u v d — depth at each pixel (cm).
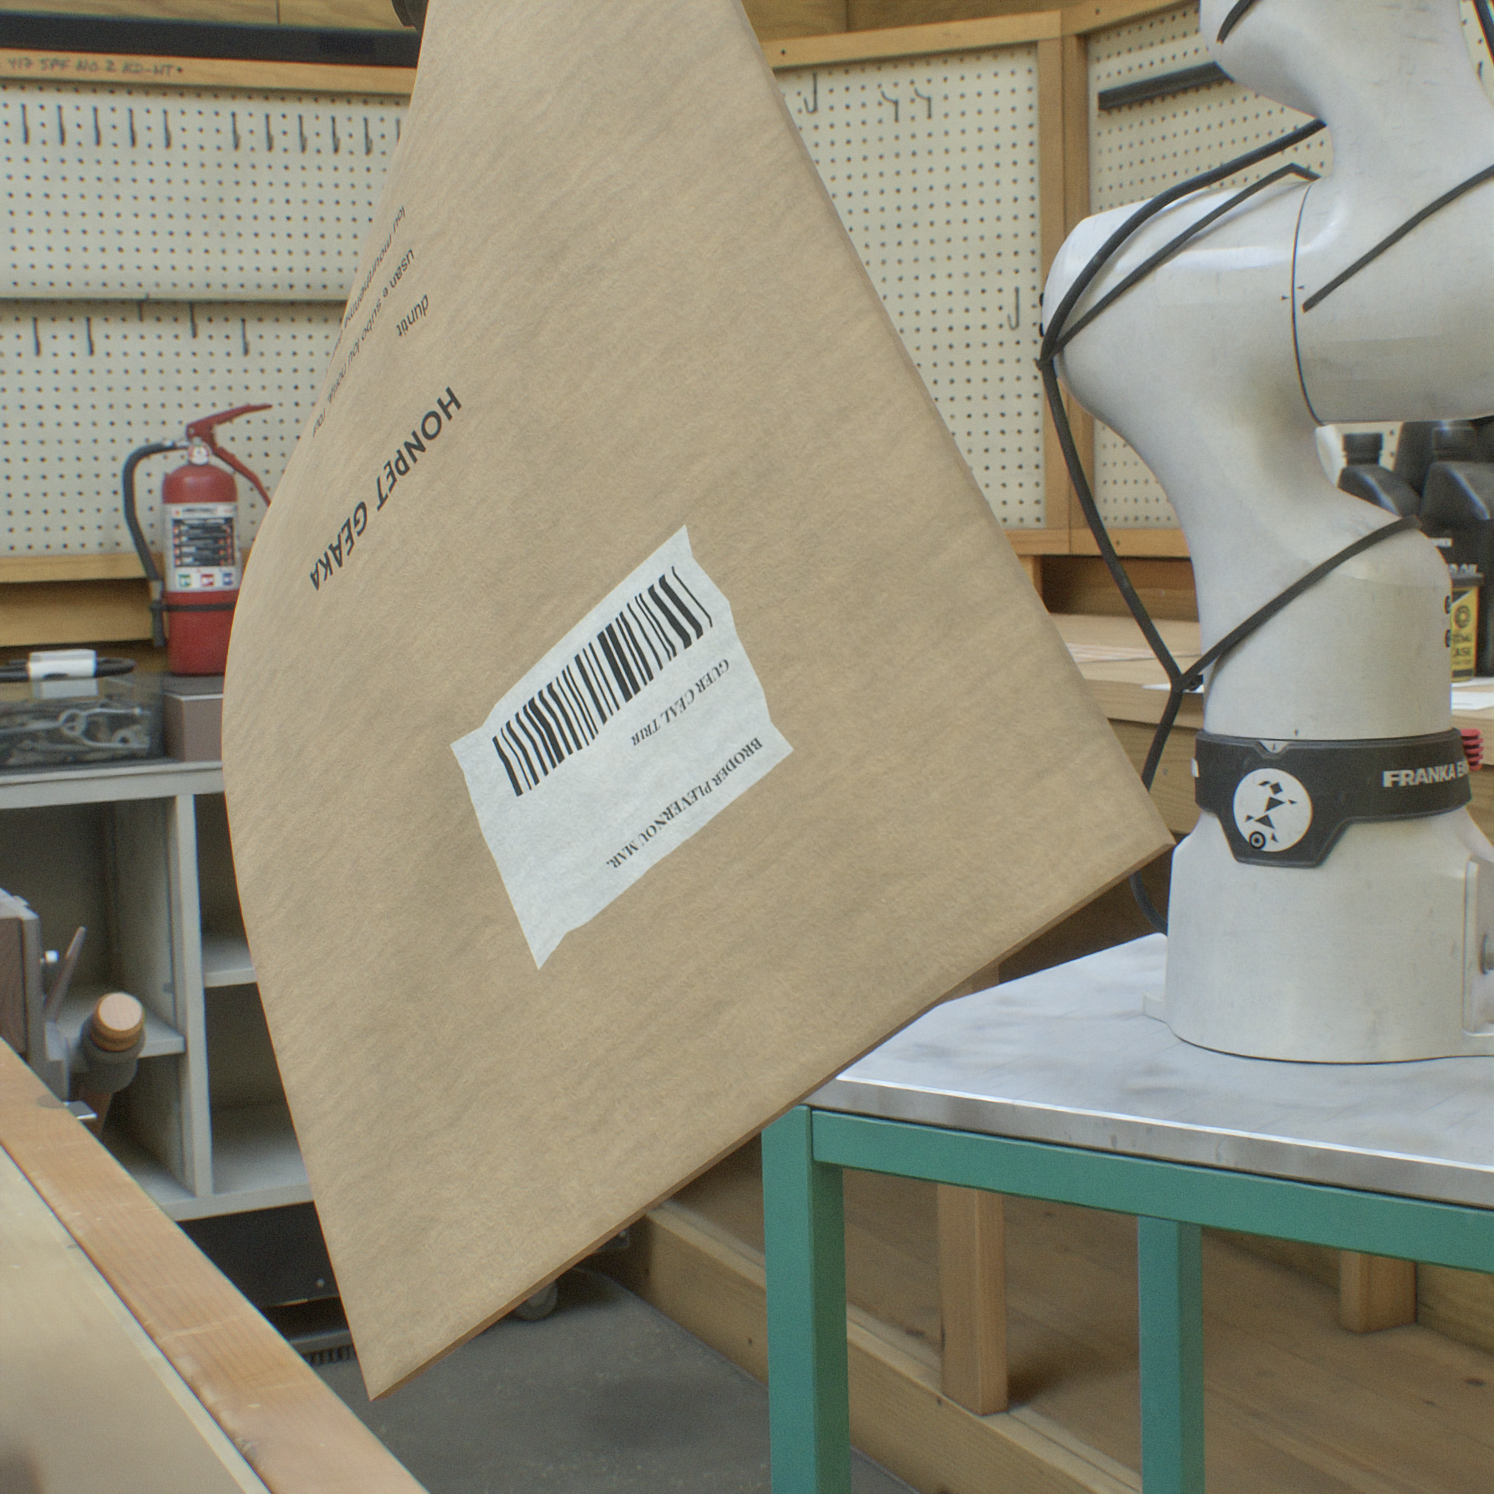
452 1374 347.6
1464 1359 305.7
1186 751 241.3
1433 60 108.9
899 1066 112.7
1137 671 259.6
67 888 377.5
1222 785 113.8
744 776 46.7
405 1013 52.5
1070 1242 356.8
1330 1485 268.9
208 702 335.5
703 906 47.2
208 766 335.3
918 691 44.5
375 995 53.2
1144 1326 143.5
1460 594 232.3
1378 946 111.2
